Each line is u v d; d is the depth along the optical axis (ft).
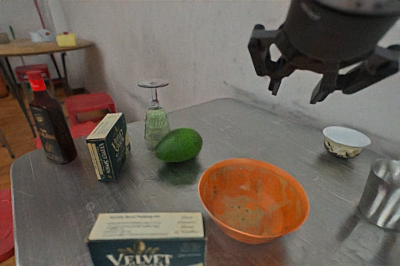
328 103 1.823
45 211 1.084
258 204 1.100
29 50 4.895
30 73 1.158
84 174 1.331
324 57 0.550
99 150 1.161
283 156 1.516
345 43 0.491
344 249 0.922
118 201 1.144
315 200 1.162
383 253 0.908
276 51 2.050
